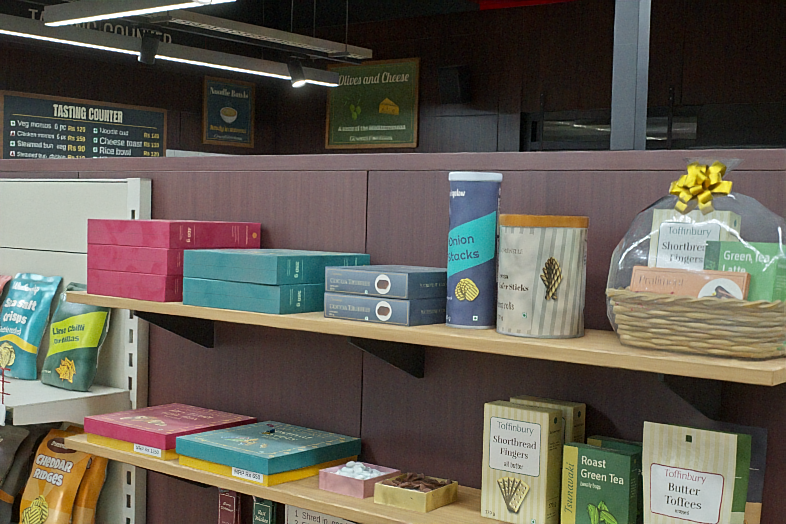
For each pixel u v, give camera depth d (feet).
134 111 21.544
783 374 4.254
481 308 5.321
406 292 5.342
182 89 22.569
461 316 5.329
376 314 5.471
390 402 6.314
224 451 6.026
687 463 4.594
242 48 23.825
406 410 6.244
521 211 5.751
